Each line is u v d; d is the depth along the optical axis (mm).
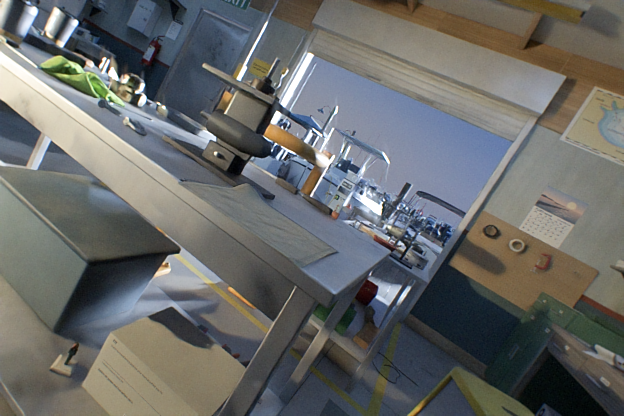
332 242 754
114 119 744
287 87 4383
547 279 3207
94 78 892
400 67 3807
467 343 3427
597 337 2365
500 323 3336
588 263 3119
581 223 3160
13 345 866
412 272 1834
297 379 1178
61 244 944
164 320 984
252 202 683
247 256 530
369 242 1062
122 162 643
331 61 4097
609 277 3056
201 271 2343
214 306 2026
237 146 799
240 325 1985
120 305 1139
